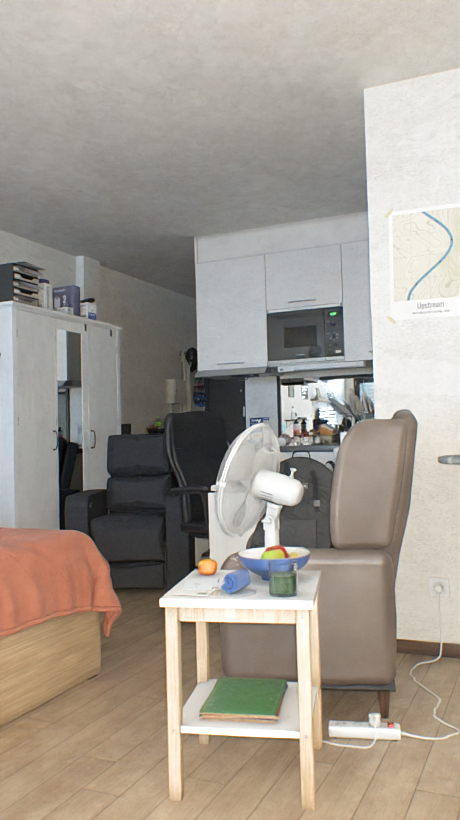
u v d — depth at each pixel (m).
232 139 3.869
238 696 2.104
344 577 2.465
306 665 1.896
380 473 2.507
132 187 4.573
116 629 3.700
